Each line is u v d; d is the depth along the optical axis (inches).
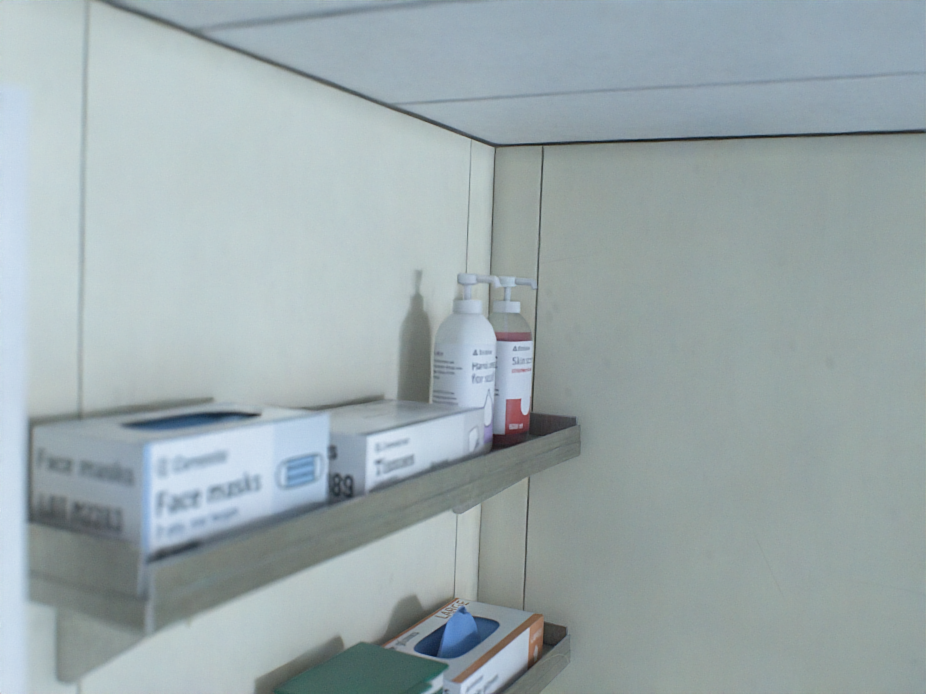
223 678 31.99
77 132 25.12
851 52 27.94
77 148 25.16
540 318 48.27
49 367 24.79
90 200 25.67
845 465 41.89
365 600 40.16
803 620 42.95
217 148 30.13
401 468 31.58
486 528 50.14
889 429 41.00
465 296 40.93
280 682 34.97
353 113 37.04
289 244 33.87
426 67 32.14
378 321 39.73
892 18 24.39
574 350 47.50
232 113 30.67
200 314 29.92
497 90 35.45
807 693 42.98
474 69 32.18
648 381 45.84
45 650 25.18
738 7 24.10
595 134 44.38
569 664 48.29
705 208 44.26
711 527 44.72
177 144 28.52
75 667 25.15
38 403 24.54
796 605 43.07
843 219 41.52
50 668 25.36
